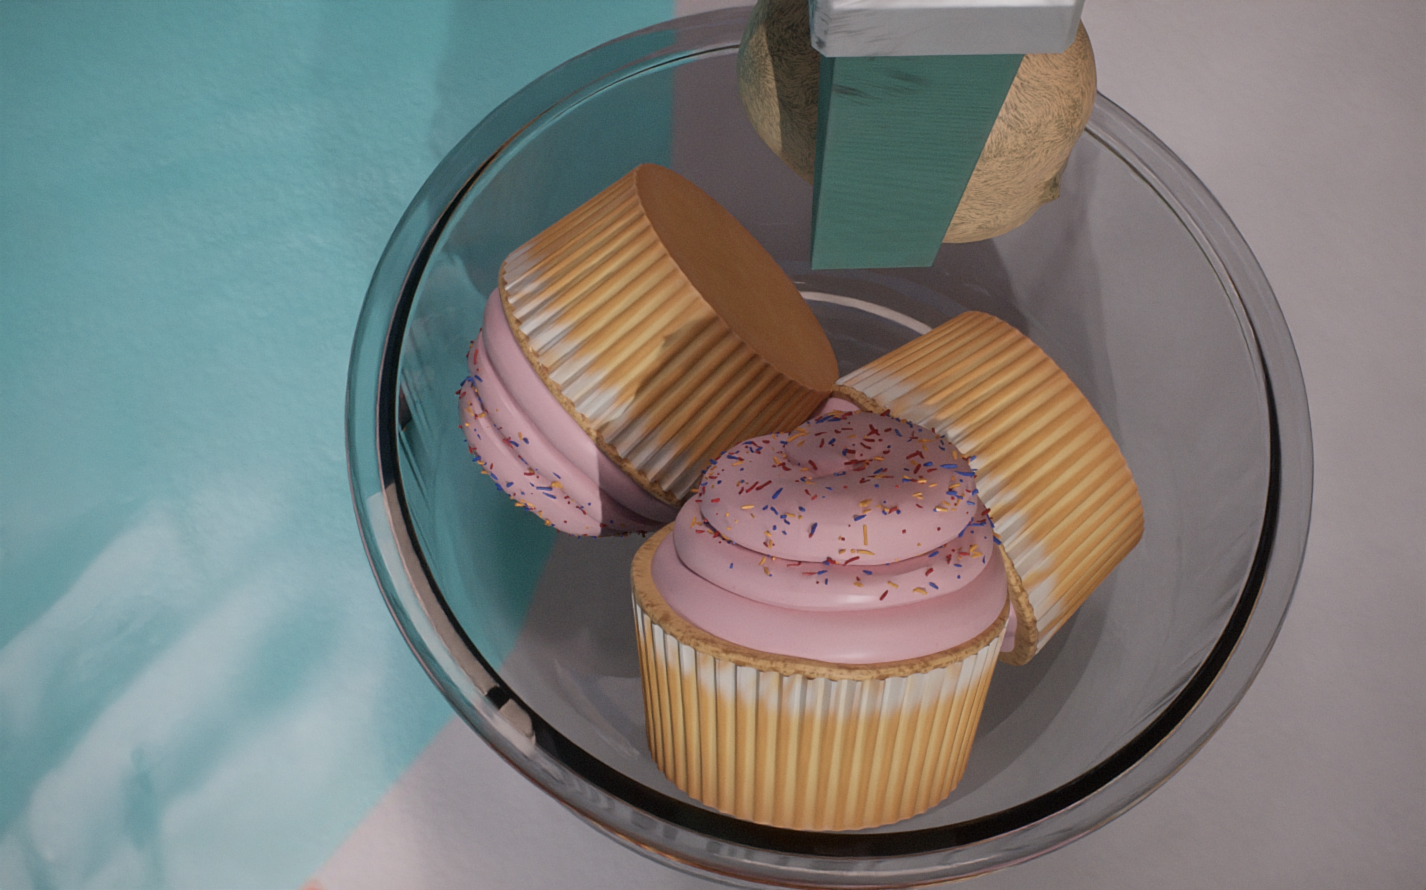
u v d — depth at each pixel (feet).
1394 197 1.840
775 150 1.196
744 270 1.571
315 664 1.621
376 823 1.579
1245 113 1.861
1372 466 1.742
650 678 1.374
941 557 1.326
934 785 1.374
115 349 1.705
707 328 1.475
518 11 1.848
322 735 1.601
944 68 0.967
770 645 1.309
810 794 1.343
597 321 1.487
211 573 1.642
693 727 1.354
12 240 1.735
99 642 1.615
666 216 1.521
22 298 1.716
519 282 1.526
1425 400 1.768
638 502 1.517
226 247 1.746
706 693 1.335
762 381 1.493
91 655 1.611
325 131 1.792
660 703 1.370
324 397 1.702
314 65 1.815
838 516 1.311
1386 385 1.771
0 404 1.681
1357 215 1.830
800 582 1.307
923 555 1.326
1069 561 1.511
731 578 1.322
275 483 1.673
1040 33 0.909
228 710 1.603
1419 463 1.746
